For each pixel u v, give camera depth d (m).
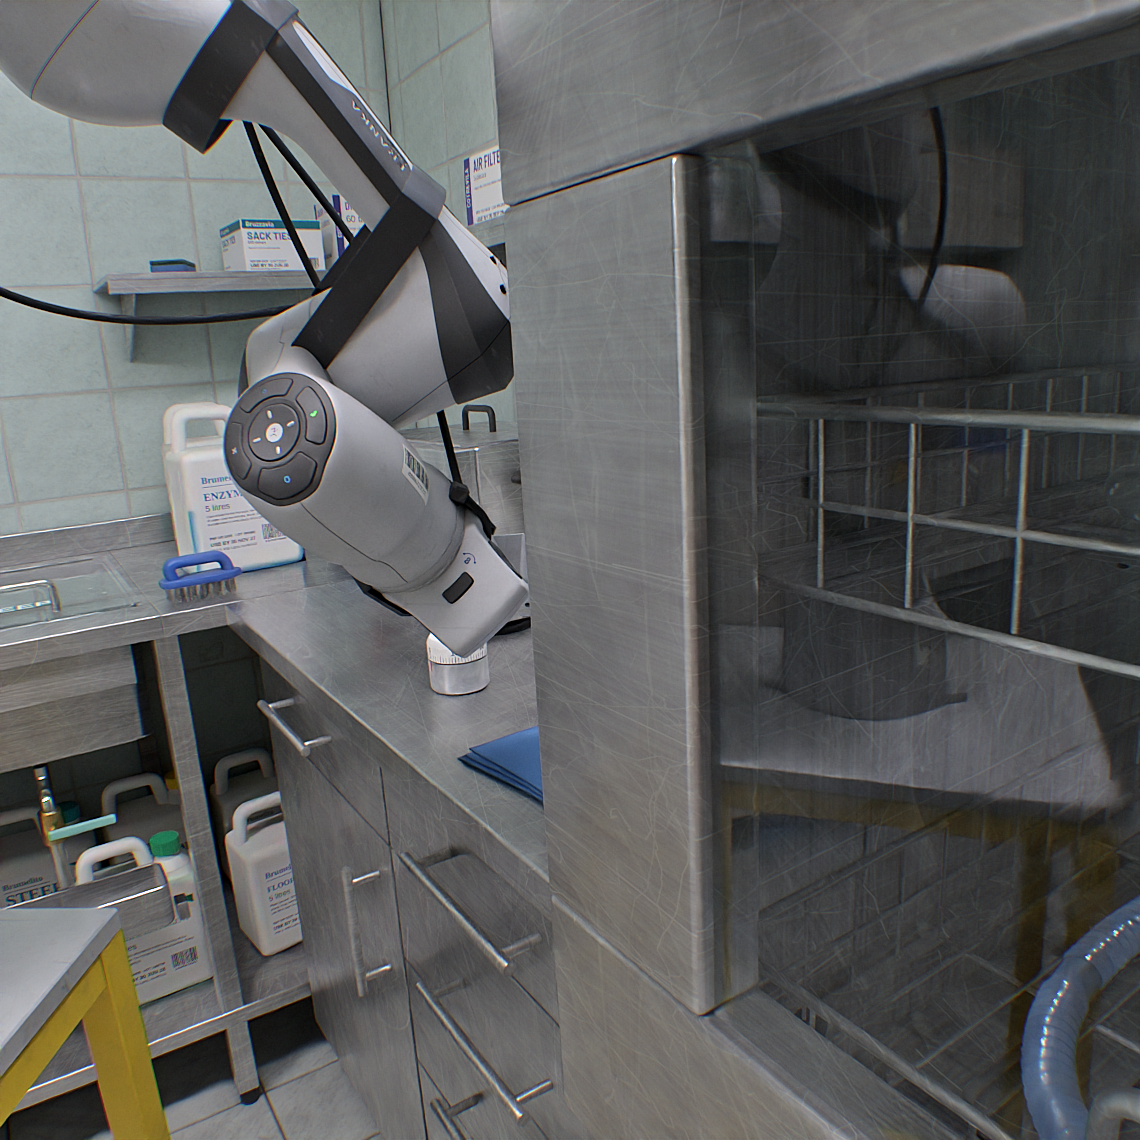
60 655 1.255
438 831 0.864
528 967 0.745
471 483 1.080
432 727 0.863
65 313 0.551
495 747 0.793
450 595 0.576
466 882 0.827
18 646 1.223
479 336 0.519
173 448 1.506
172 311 1.839
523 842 0.651
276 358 0.516
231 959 1.490
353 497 0.486
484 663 0.950
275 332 0.542
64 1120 1.530
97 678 1.305
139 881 1.459
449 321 0.514
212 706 2.021
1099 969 0.483
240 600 1.380
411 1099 1.124
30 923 0.571
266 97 0.448
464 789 0.736
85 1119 1.531
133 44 0.419
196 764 1.406
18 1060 0.477
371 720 0.888
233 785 1.857
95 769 1.907
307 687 1.036
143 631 1.310
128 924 1.377
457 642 0.574
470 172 1.353
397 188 0.484
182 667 1.371
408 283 0.512
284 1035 1.722
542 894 0.614
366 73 1.967
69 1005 0.527
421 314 0.516
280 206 0.564
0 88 1.610
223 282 1.662
